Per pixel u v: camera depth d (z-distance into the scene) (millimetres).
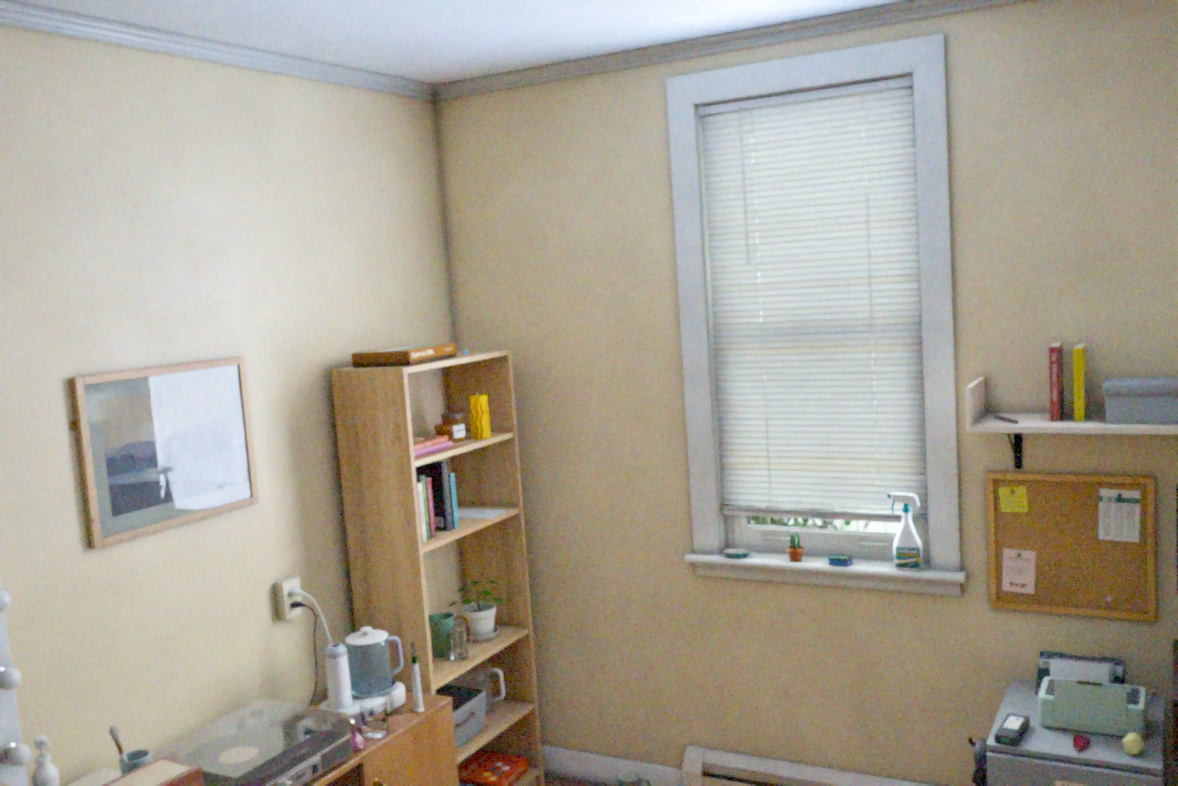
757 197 3523
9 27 2579
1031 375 3176
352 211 3640
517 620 4019
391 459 3426
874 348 3409
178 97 3012
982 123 3149
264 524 3283
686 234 3615
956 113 3180
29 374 2617
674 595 3836
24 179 2609
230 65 3178
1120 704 2778
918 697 3464
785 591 3634
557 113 3807
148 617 2914
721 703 3803
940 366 3278
